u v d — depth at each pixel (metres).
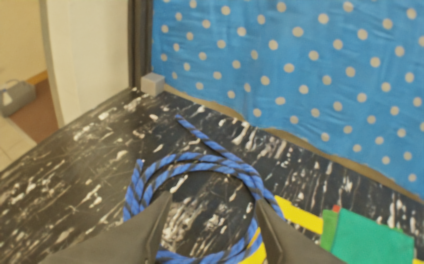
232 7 0.457
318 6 0.378
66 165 0.411
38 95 1.988
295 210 0.392
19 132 1.611
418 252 0.328
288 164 0.470
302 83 0.472
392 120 0.411
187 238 0.341
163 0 0.517
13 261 0.265
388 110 0.405
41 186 0.369
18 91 1.848
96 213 0.351
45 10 0.534
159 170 0.429
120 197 0.379
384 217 0.388
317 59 0.434
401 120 0.403
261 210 0.121
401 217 0.388
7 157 1.420
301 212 0.390
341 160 0.682
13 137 1.567
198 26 0.506
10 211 0.322
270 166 0.462
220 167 0.434
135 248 0.078
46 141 0.447
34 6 1.757
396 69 0.360
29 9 1.728
